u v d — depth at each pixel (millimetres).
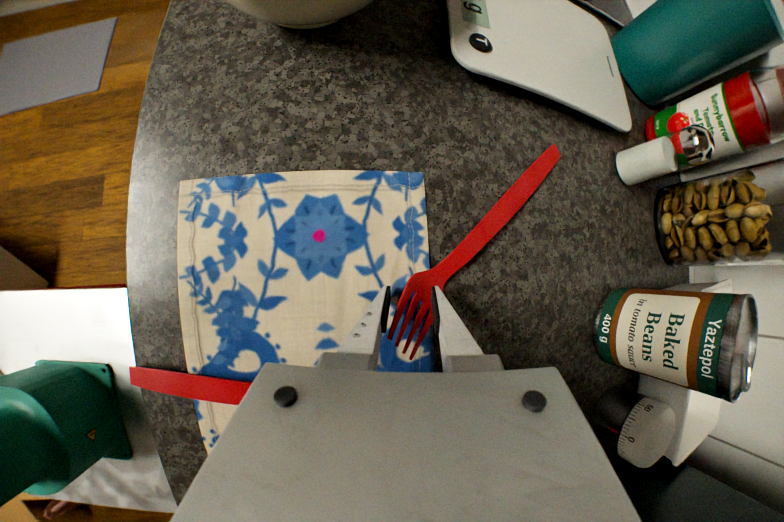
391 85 154
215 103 129
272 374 65
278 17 106
